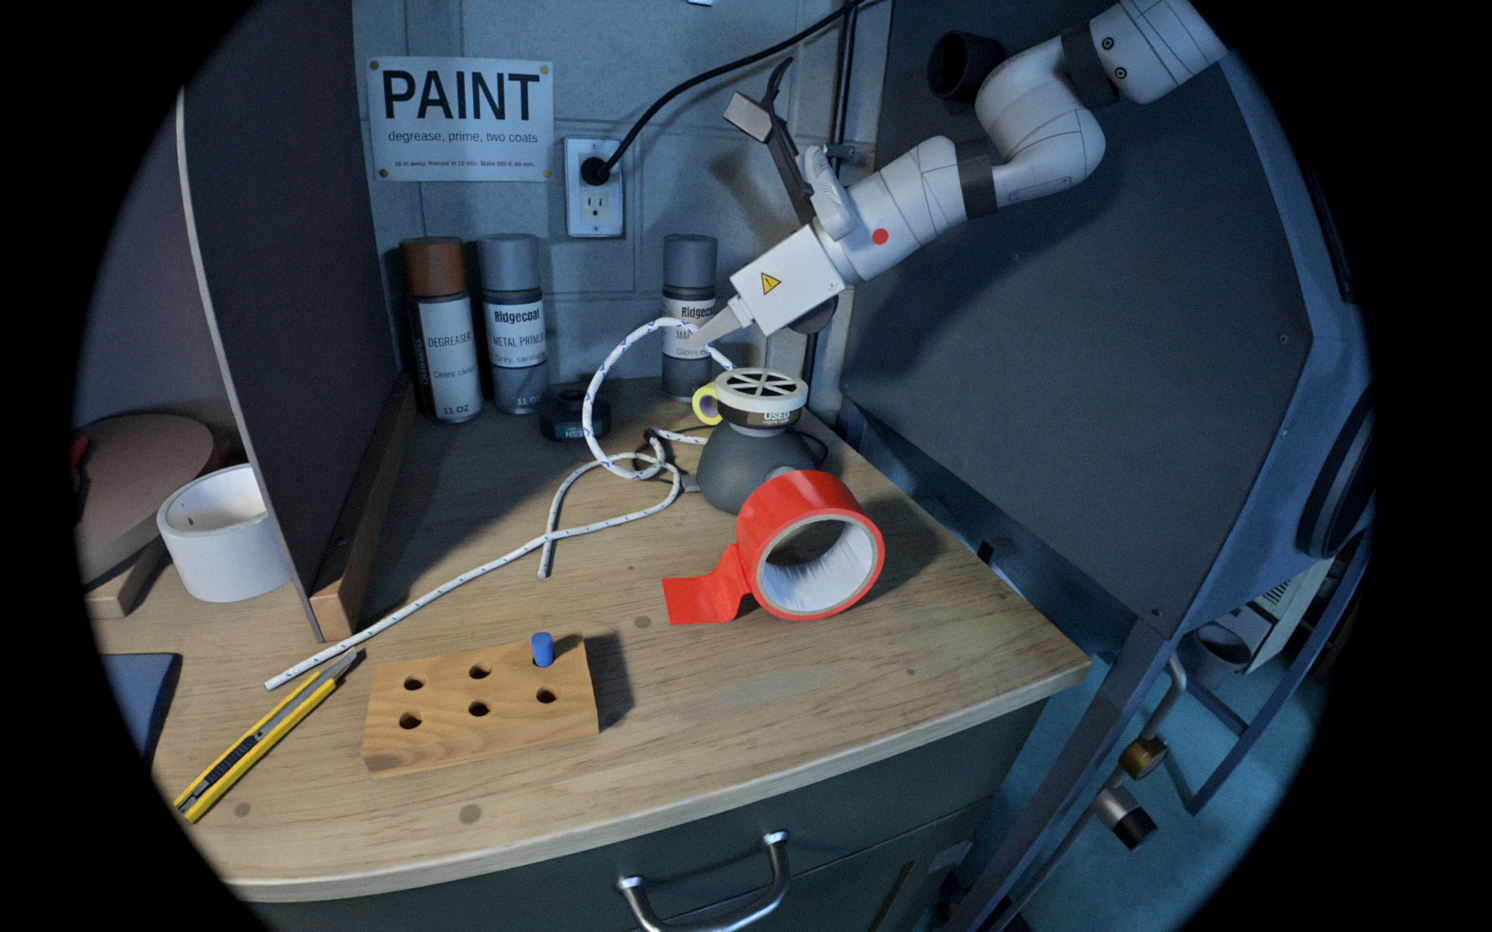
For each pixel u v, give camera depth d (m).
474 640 0.362
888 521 0.516
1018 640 0.389
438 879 0.245
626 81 0.633
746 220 0.758
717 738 0.312
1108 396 0.485
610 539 0.468
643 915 0.302
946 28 0.598
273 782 0.259
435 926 0.284
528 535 0.466
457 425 0.639
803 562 0.456
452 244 0.566
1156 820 1.113
